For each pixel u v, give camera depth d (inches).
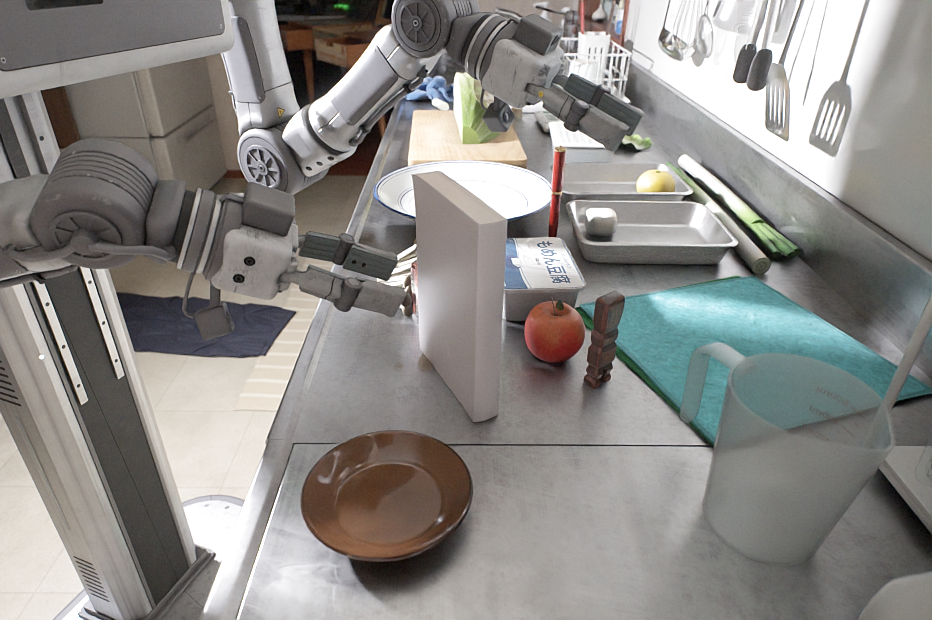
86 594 41.38
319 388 23.26
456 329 21.31
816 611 15.63
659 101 56.61
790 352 25.17
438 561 16.81
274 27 29.58
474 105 48.09
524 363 24.75
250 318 89.87
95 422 32.68
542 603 15.76
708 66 47.16
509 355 25.23
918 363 24.72
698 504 18.59
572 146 44.14
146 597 38.90
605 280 30.91
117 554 36.12
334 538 16.72
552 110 23.34
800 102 34.48
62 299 29.52
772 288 29.88
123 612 38.36
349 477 19.00
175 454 67.11
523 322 27.43
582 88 24.47
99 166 16.52
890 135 27.30
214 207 17.85
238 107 31.32
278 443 20.48
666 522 18.00
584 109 22.40
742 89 41.51
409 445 19.80
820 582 16.35
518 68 22.94
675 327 26.71
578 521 18.01
